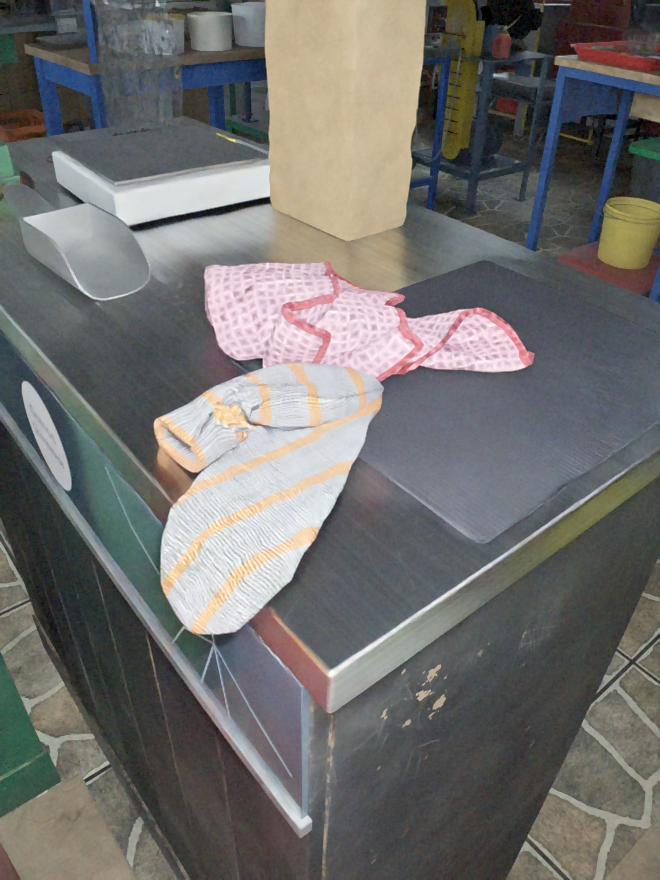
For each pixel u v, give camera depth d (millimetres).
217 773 546
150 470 378
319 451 382
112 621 665
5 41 3146
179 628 445
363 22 543
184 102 4565
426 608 308
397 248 644
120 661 717
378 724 390
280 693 335
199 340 494
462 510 355
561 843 1114
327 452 381
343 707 348
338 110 593
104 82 2108
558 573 461
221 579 315
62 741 1233
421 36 588
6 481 930
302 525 335
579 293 578
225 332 441
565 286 589
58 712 1278
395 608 307
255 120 2953
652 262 2023
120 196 640
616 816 1151
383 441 400
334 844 447
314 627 298
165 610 457
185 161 696
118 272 579
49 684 1325
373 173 629
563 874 1075
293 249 635
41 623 1297
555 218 3564
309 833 411
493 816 737
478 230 690
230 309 439
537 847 1109
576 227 3467
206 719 505
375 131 607
